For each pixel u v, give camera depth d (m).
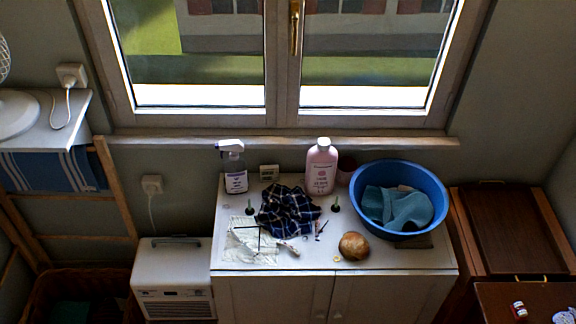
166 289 1.801
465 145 1.754
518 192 1.890
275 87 1.550
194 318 1.994
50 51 1.416
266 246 1.595
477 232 1.715
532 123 1.679
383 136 1.706
